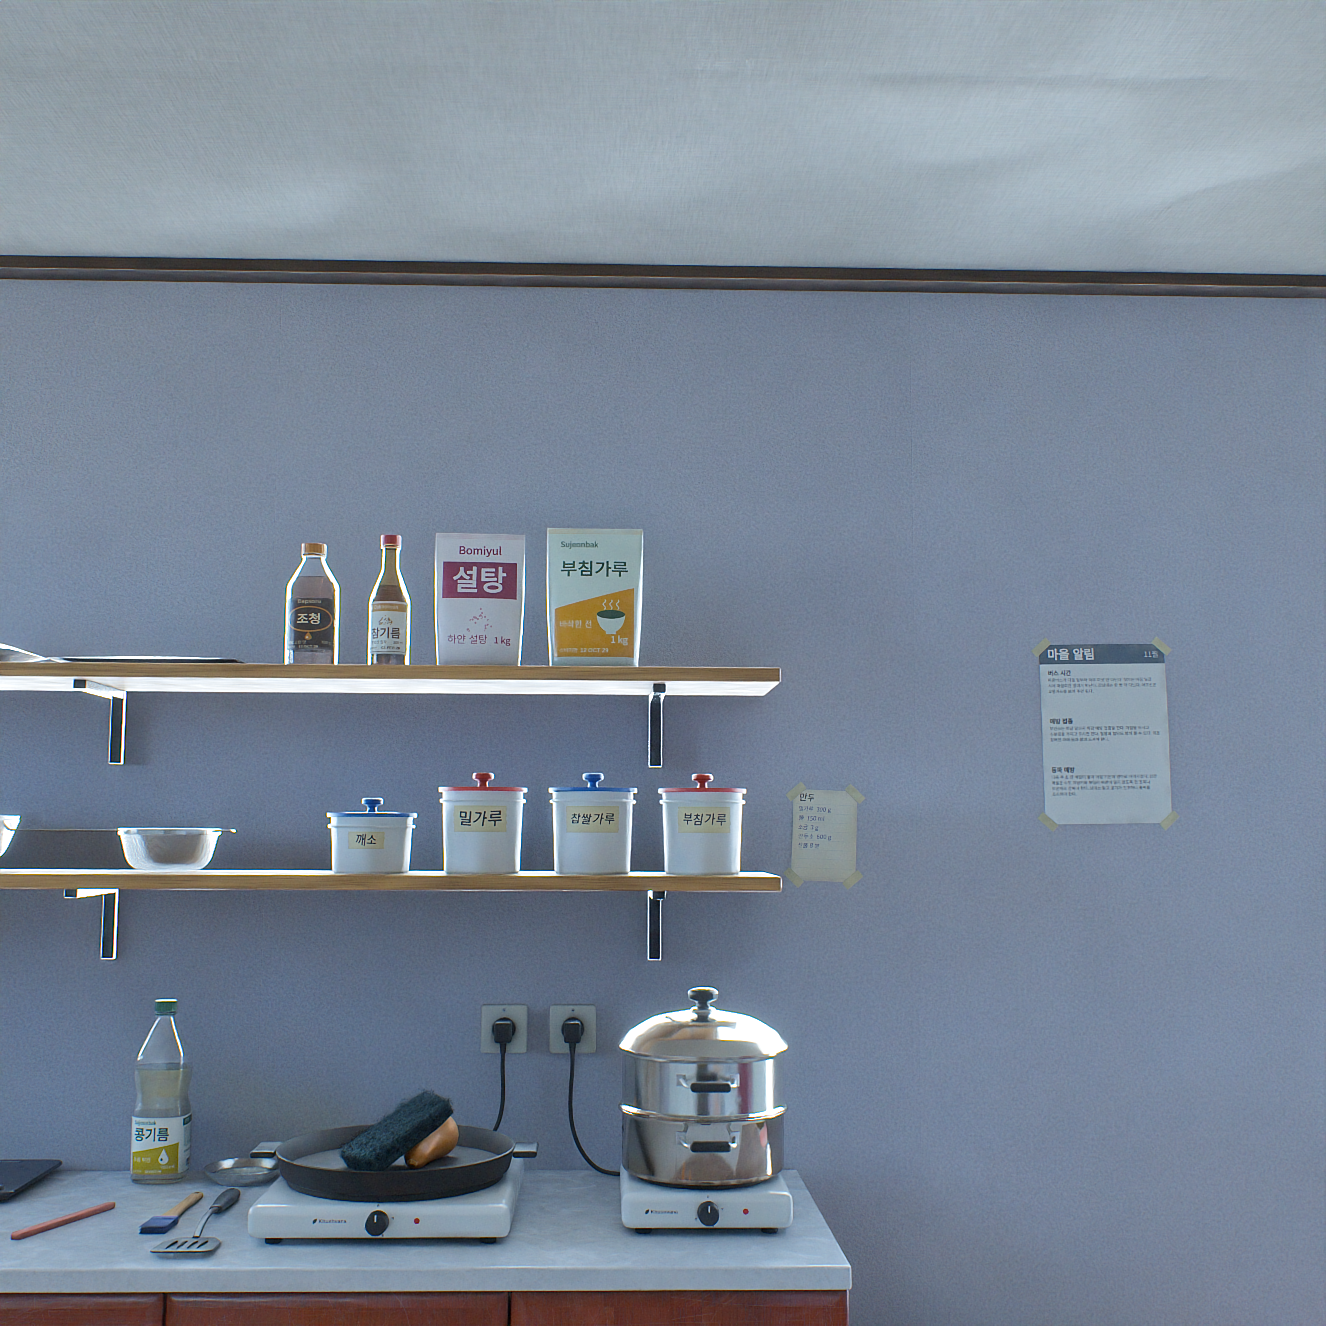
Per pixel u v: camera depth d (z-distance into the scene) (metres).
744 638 2.532
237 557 2.521
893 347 2.590
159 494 2.528
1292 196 2.253
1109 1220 2.453
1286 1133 2.475
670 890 2.249
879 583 2.548
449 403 2.558
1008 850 2.509
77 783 2.476
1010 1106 2.467
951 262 2.521
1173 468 2.582
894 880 2.498
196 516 2.526
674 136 2.067
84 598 2.507
